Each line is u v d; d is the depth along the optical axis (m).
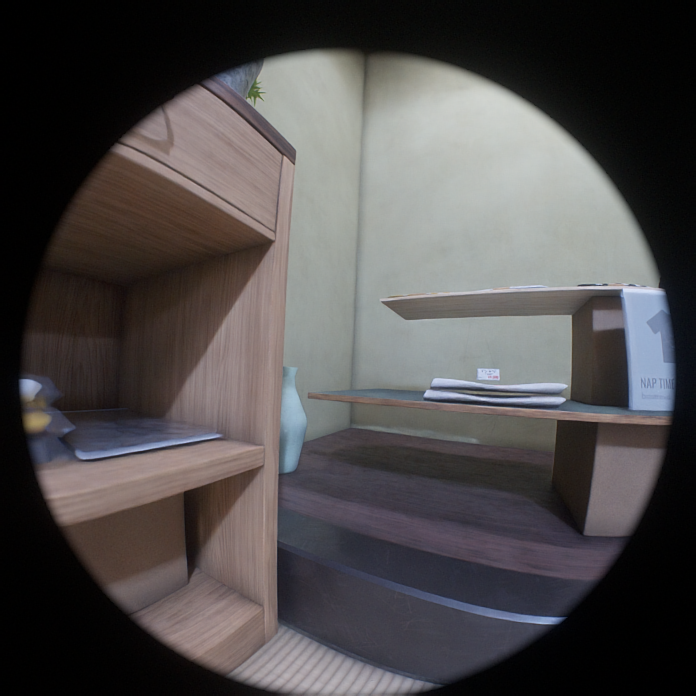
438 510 0.544
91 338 0.498
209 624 0.307
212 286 0.411
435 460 0.895
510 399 0.455
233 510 0.379
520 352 1.089
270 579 0.364
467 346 1.182
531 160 1.059
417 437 1.243
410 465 0.835
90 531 0.261
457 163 1.206
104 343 0.521
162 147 0.214
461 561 0.369
